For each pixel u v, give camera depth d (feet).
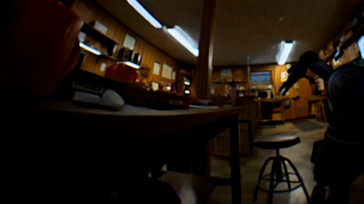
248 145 6.009
